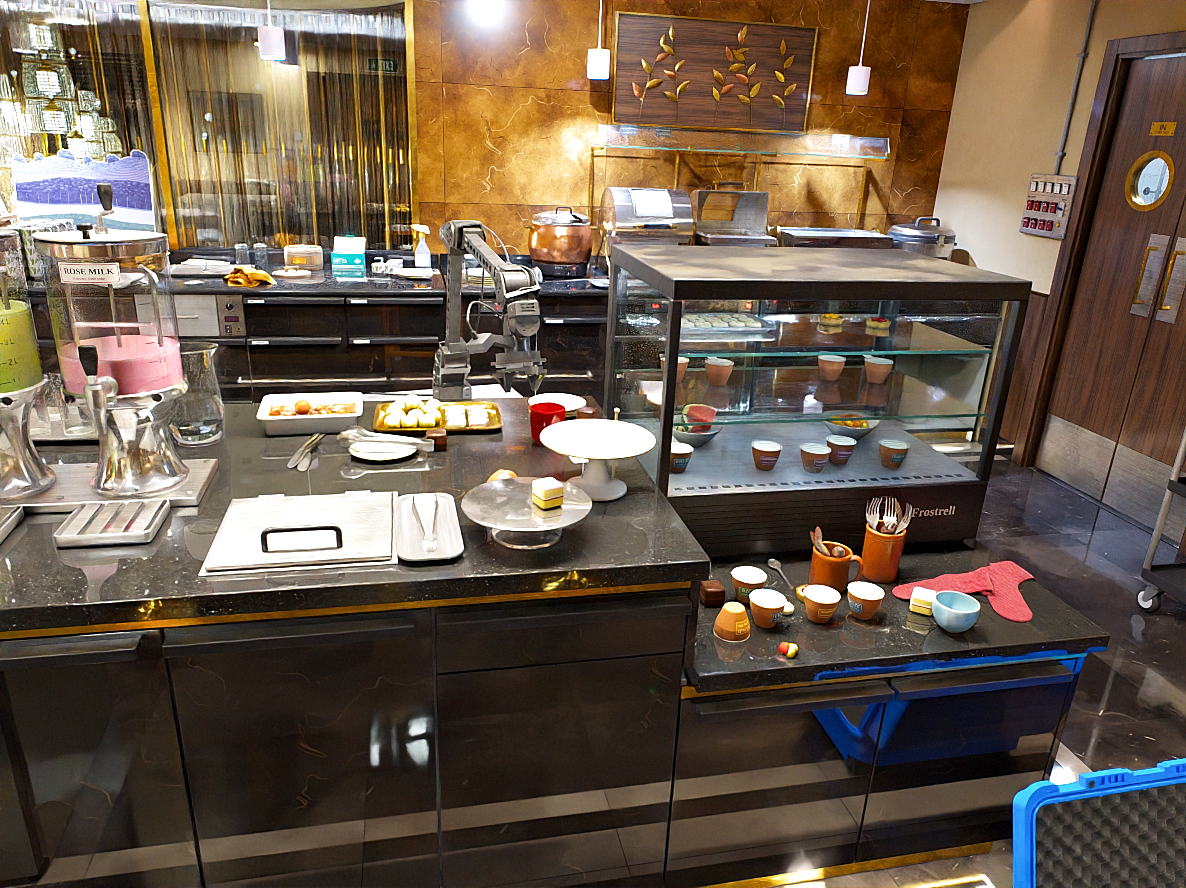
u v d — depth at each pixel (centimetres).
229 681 138.6
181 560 139.6
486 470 182.3
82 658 128.7
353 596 135.3
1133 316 391.5
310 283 398.8
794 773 173.4
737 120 481.1
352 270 439.9
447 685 147.9
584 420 180.6
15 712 132.6
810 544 202.7
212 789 145.2
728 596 183.8
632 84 462.1
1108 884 163.9
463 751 153.6
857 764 176.3
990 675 174.2
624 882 174.0
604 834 168.1
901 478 206.0
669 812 171.2
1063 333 433.5
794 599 183.7
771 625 171.7
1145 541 376.1
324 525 141.4
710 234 475.3
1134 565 353.3
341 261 444.8
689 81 467.4
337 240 452.4
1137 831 164.8
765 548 200.3
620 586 148.2
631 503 169.0
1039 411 447.7
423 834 158.4
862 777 178.0
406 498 163.8
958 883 195.7
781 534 199.8
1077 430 426.8
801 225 513.6
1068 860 160.8
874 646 167.7
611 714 157.9
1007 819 192.8
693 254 209.9
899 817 184.8
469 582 138.8
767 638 168.8
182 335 383.1
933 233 478.3
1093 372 415.6
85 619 127.1
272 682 140.4
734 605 168.7
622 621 151.0
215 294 378.0
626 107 465.7
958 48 495.8
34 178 417.0
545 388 429.2
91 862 145.1
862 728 173.0
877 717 172.8
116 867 146.6
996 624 177.5
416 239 466.0
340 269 441.3
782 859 181.6
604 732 159.0
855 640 169.4
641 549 150.3
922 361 540.9
